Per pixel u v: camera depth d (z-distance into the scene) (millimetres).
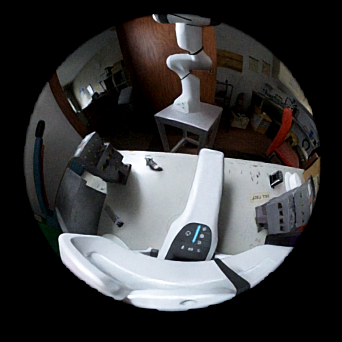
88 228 94
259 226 78
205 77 543
